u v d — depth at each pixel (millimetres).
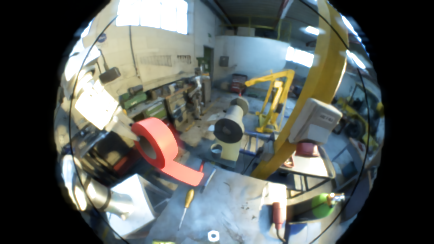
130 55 992
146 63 1336
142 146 228
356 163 501
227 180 488
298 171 500
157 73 1666
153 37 1201
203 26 2348
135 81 1285
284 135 340
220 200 398
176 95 1581
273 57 3091
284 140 329
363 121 1242
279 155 376
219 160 628
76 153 301
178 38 1762
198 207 362
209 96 3088
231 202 390
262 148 437
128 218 229
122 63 928
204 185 445
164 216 299
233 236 257
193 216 324
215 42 3488
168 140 209
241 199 402
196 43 2452
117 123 137
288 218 444
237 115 681
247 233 264
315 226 252
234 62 3826
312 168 542
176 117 1766
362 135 1230
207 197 407
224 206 373
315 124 187
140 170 1175
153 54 1384
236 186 460
